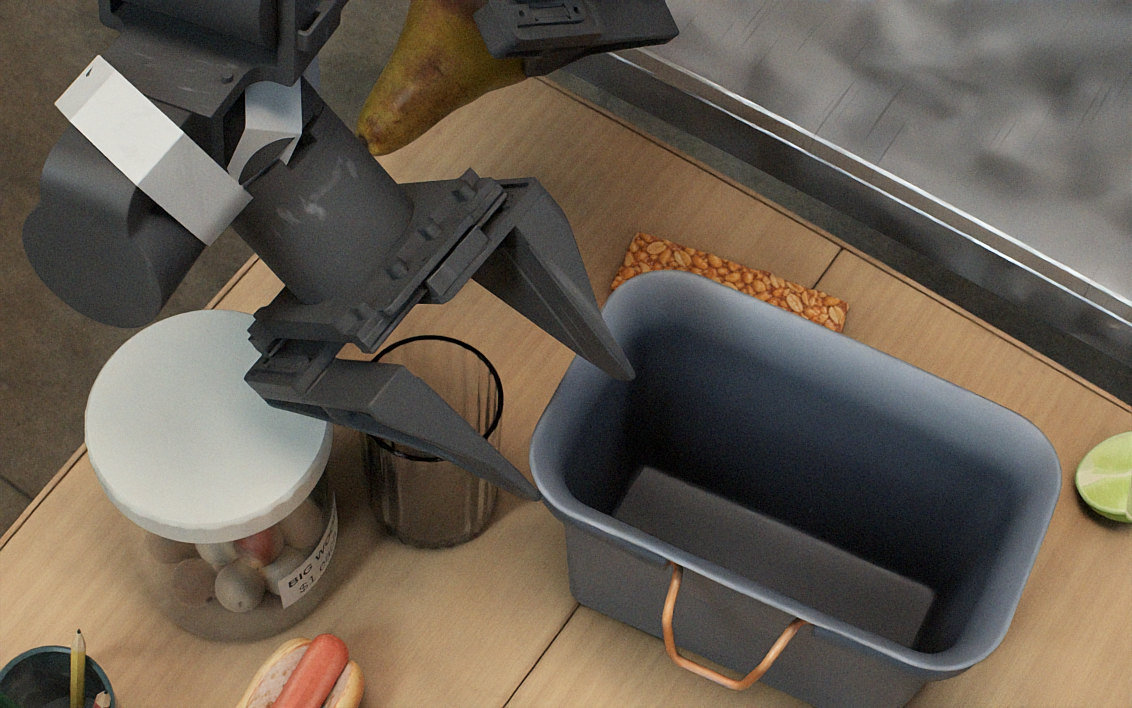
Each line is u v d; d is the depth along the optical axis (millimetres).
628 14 758
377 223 684
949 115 1035
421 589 901
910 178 1009
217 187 615
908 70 1049
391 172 1025
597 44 774
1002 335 1007
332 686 841
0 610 872
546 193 701
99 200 588
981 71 1054
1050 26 1078
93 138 593
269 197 665
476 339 976
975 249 1020
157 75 616
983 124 1034
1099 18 1086
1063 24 1080
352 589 898
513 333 980
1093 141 1036
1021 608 925
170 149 587
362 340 667
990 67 1056
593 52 805
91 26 2211
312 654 836
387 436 718
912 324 1006
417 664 881
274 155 659
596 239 1014
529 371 969
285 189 665
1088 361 2092
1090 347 2102
